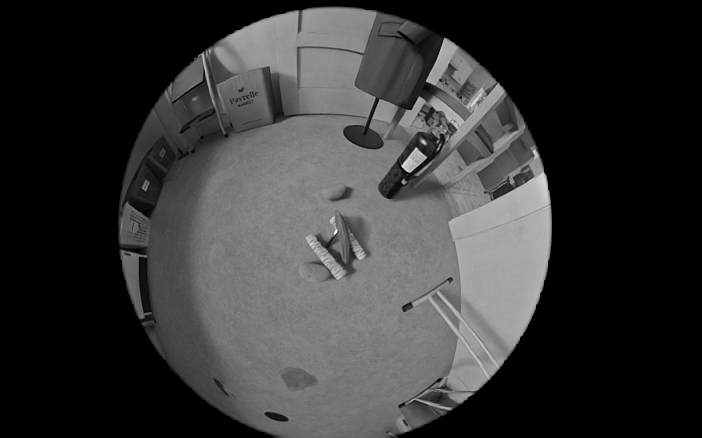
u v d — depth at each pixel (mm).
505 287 163
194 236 343
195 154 467
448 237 527
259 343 278
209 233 365
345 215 471
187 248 318
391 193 443
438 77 272
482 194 873
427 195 584
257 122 544
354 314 368
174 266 267
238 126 508
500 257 226
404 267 443
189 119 295
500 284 197
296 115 659
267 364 248
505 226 206
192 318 222
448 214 579
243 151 508
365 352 319
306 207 459
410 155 299
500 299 171
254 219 417
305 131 600
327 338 328
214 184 429
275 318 326
